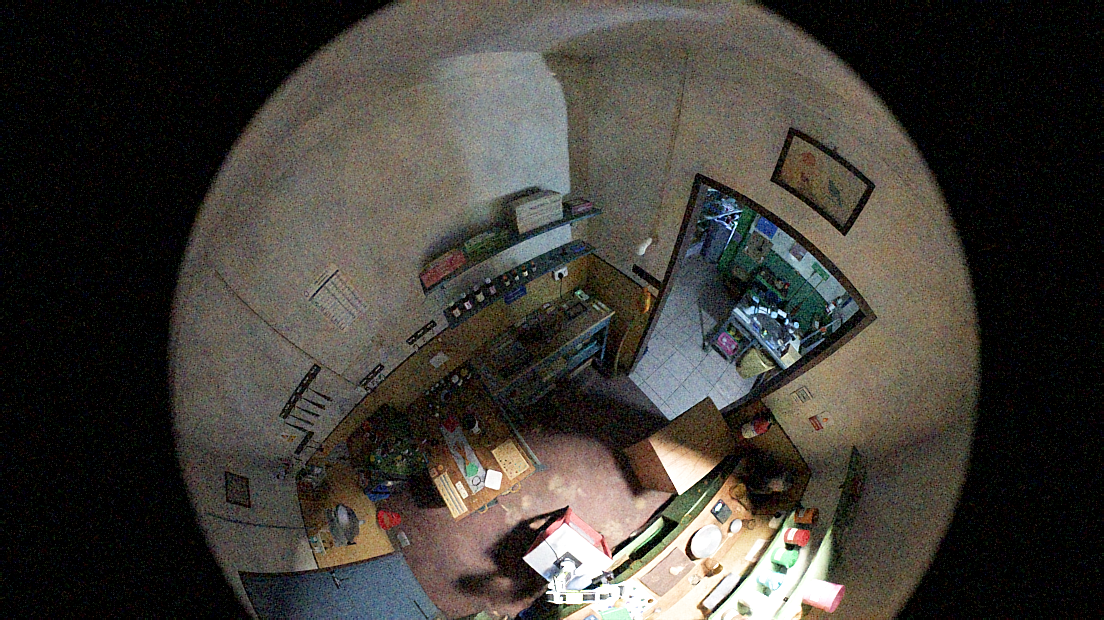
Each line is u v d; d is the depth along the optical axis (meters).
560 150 0.801
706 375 2.395
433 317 1.157
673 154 0.579
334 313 0.611
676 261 1.032
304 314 0.458
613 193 1.019
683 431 1.271
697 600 0.637
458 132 0.455
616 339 2.162
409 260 0.795
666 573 0.841
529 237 0.970
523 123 0.568
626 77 0.341
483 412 1.449
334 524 0.809
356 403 1.024
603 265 1.595
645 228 1.043
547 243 1.338
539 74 0.342
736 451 1.407
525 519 1.742
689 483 1.110
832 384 0.506
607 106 0.542
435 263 0.798
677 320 2.791
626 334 1.845
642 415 2.211
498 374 1.529
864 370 0.325
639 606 0.747
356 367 0.896
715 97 0.231
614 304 1.819
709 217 3.300
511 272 1.298
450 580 1.315
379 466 1.290
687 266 3.404
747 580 0.436
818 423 0.628
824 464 0.615
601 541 1.421
